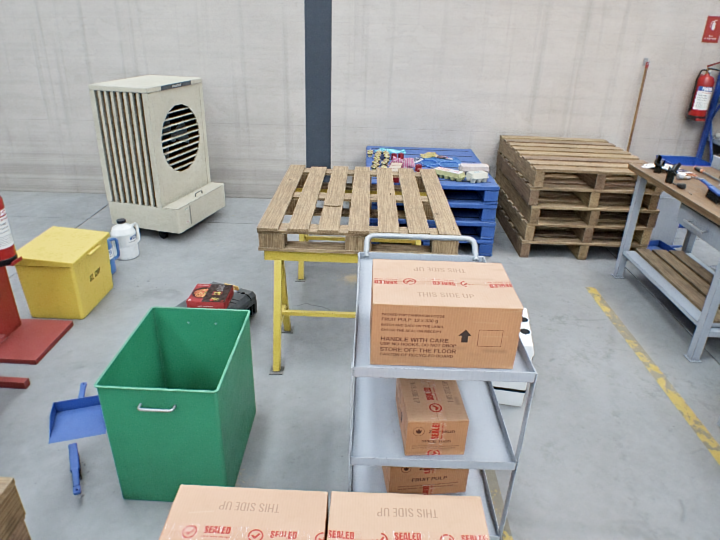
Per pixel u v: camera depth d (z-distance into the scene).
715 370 2.894
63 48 4.778
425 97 4.896
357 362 1.516
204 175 4.700
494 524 1.796
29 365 2.771
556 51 4.697
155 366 2.329
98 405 2.506
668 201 4.359
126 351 2.032
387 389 1.927
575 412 2.561
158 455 1.922
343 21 4.638
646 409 2.589
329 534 1.315
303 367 2.835
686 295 3.178
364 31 4.669
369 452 1.646
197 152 4.544
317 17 4.626
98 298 3.373
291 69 4.819
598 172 3.900
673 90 4.807
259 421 2.451
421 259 2.148
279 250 2.671
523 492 2.117
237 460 2.137
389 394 1.902
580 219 4.230
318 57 4.767
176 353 2.379
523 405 2.600
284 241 2.651
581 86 4.817
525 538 1.925
